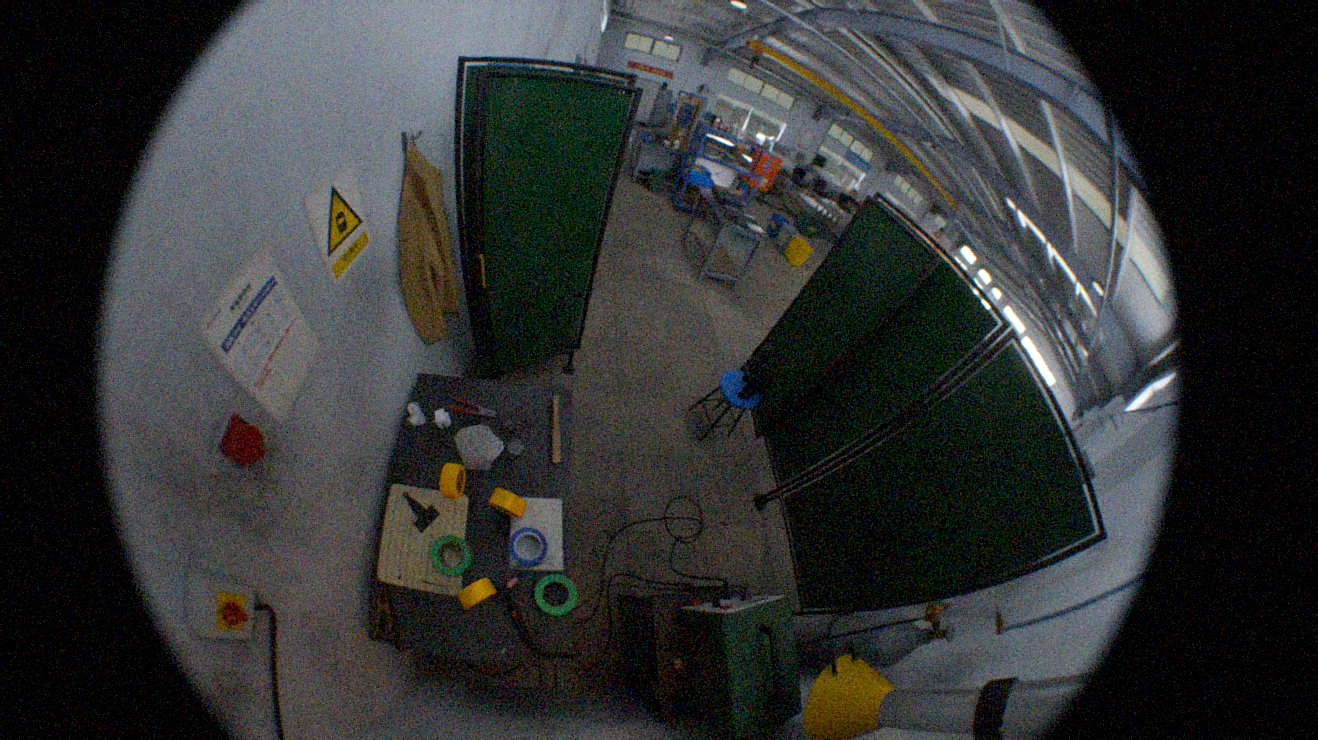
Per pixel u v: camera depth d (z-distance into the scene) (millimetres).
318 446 509
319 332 500
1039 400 469
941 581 695
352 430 672
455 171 1032
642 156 4719
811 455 1632
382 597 584
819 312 1598
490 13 678
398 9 272
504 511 880
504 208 1018
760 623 692
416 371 1134
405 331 991
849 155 11392
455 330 1602
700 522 1826
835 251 1477
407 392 1058
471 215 1234
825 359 1518
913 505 942
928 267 884
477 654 602
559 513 945
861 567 1115
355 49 251
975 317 743
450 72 686
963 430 777
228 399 230
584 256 1469
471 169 1052
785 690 561
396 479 824
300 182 311
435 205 875
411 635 563
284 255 334
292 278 374
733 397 1896
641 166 4879
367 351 739
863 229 1259
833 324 1479
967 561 619
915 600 769
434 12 397
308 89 206
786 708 522
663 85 9231
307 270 417
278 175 245
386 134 534
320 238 431
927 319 974
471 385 1119
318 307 482
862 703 322
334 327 559
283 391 383
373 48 298
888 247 1105
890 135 6489
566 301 1656
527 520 900
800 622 1029
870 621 708
